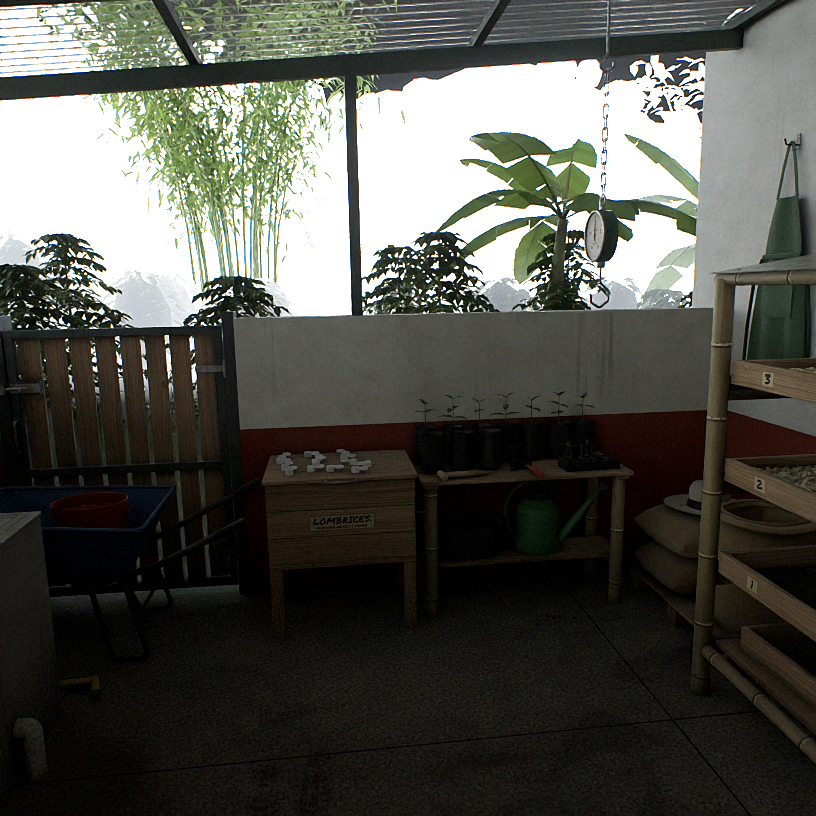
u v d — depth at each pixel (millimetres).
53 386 2944
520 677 2462
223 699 2361
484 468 2961
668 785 1919
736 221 3160
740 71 3087
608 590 3037
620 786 1919
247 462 3064
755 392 2123
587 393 3213
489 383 3144
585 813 1823
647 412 3268
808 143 2676
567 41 2963
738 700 2304
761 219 2980
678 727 2169
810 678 1931
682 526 2819
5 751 1906
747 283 1986
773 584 1982
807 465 2200
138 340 2956
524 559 2993
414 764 2022
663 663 2536
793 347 2747
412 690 2394
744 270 1998
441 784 1939
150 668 2564
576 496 3295
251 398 3019
